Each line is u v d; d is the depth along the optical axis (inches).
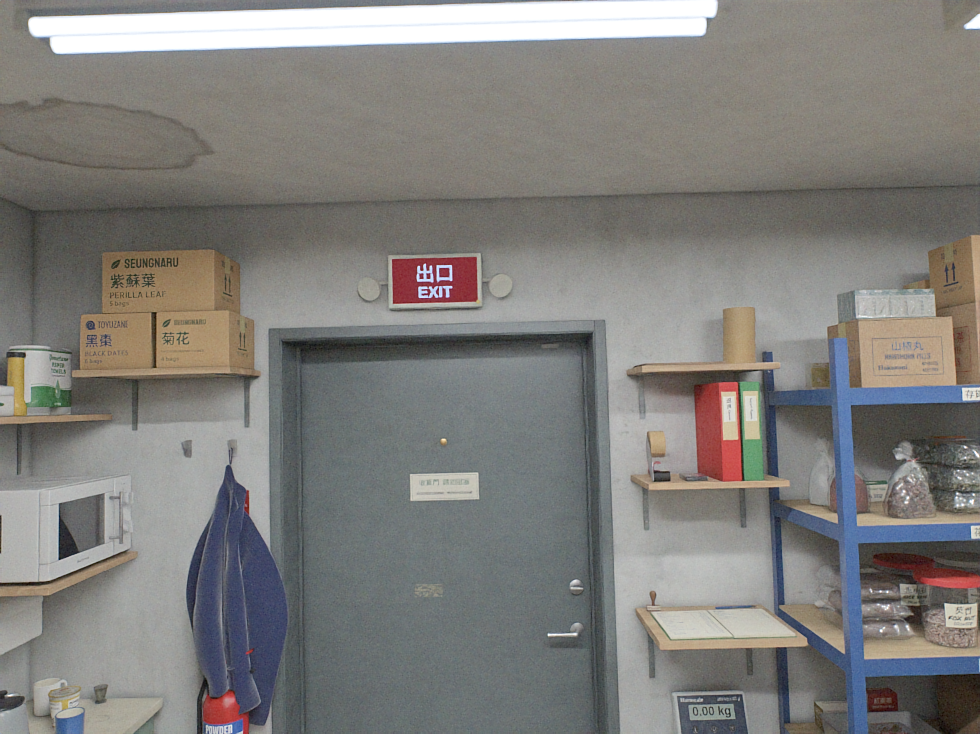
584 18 48.02
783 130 77.44
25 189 90.84
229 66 59.80
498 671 104.97
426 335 99.08
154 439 98.75
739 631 84.80
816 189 99.97
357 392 107.47
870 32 56.84
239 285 98.24
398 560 105.99
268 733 96.35
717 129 76.69
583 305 99.49
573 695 104.70
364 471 106.78
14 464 95.10
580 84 64.96
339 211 100.46
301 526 105.37
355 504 106.50
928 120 75.56
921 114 73.88
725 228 100.01
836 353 77.65
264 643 95.15
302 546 105.63
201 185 91.19
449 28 49.89
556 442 106.87
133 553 95.91
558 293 99.61
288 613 99.20
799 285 99.49
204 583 92.35
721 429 87.31
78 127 71.65
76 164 82.26
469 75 62.62
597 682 103.47
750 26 55.49
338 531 106.28
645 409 98.60
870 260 99.63
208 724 90.23
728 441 87.22
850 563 76.34
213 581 92.82
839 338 77.74
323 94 65.65
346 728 104.61
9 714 72.85
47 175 85.76
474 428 107.06
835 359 77.62
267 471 98.40
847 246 99.77
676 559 97.39
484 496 106.46
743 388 87.58
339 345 106.64
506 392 107.35
